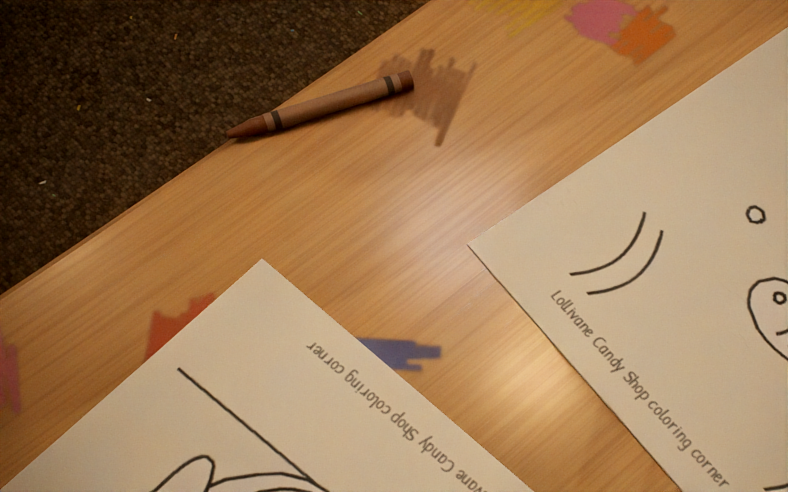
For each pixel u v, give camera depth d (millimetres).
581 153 649
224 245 619
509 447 584
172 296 607
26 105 1255
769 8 691
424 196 635
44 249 1193
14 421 579
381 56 668
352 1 1323
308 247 621
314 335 600
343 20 1313
